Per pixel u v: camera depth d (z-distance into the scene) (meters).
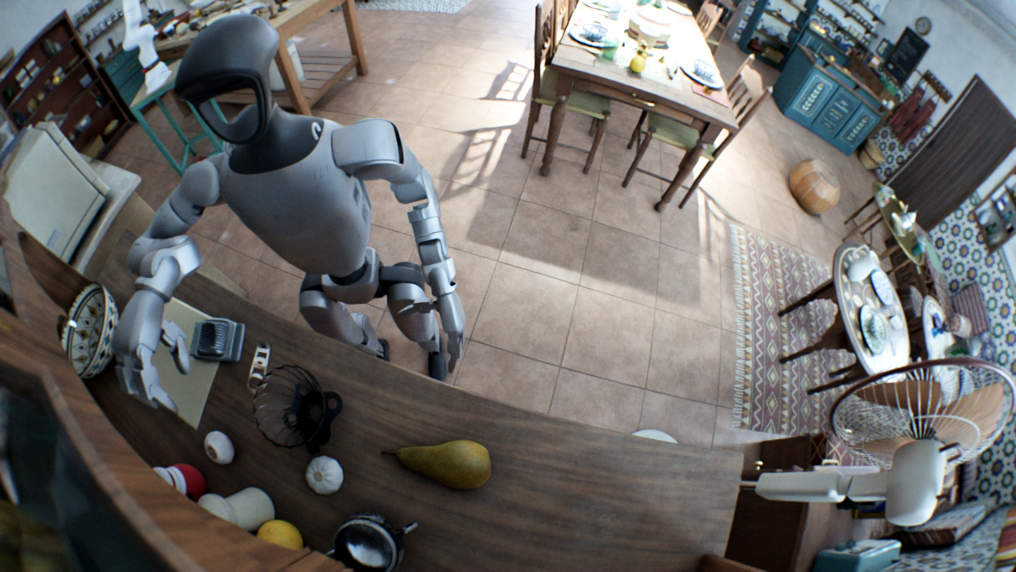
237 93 1.973
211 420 0.426
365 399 0.480
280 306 1.432
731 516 0.402
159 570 0.055
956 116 1.079
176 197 0.365
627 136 2.145
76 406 0.087
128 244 0.568
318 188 0.410
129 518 0.063
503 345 1.428
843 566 0.331
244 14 0.239
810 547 0.461
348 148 0.405
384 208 1.727
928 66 1.316
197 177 0.367
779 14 2.820
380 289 0.756
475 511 0.414
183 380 0.448
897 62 1.843
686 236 1.771
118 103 1.876
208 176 0.374
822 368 1.408
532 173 1.902
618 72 1.233
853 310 0.985
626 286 1.596
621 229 1.757
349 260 0.578
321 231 0.471
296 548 0.321
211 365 0.471
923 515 0.134
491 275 1.580
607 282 1.600
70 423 0.073
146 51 0.996
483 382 1.349
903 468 0.214
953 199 1.302
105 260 0.632
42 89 0.888
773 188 2.080
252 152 0.366
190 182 0.364
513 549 0.388
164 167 1.856
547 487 0.436
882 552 0.282
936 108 1.367
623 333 1.481
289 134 0.376
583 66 1.227
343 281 0.681
